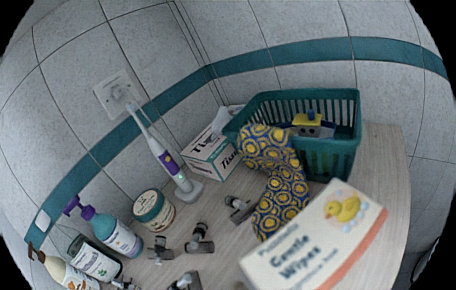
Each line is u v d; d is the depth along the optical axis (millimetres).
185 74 480
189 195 369
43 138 225
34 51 155
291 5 263
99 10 255
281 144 242
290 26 302
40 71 190
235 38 404
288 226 189
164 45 415
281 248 170
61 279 141
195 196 364
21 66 134
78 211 291
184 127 501
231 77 507
